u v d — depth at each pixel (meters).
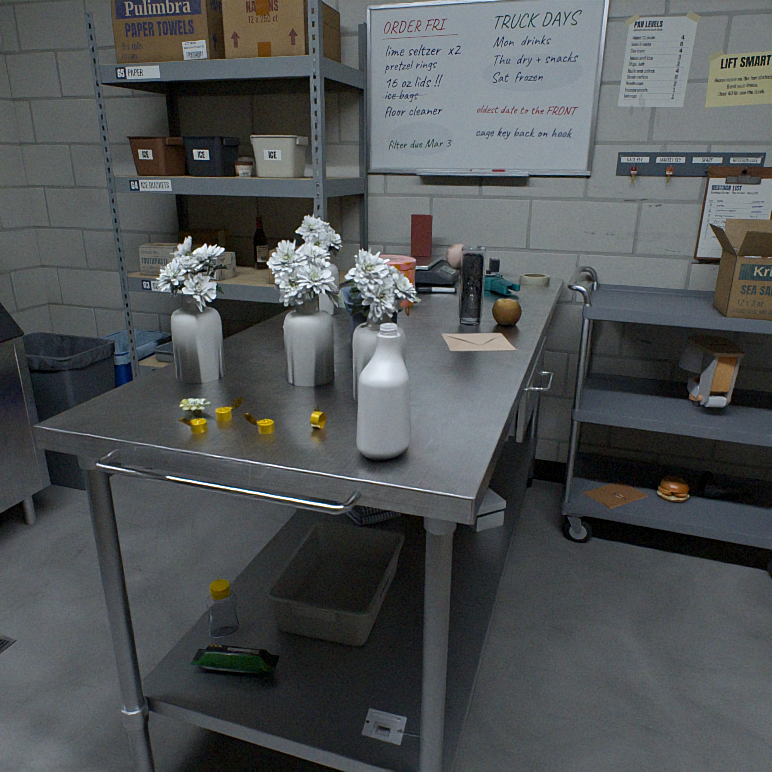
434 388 1.265
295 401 1.190
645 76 2.204
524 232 2.497
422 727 1.069
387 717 1.280
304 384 1.267
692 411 2.216
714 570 2.190
